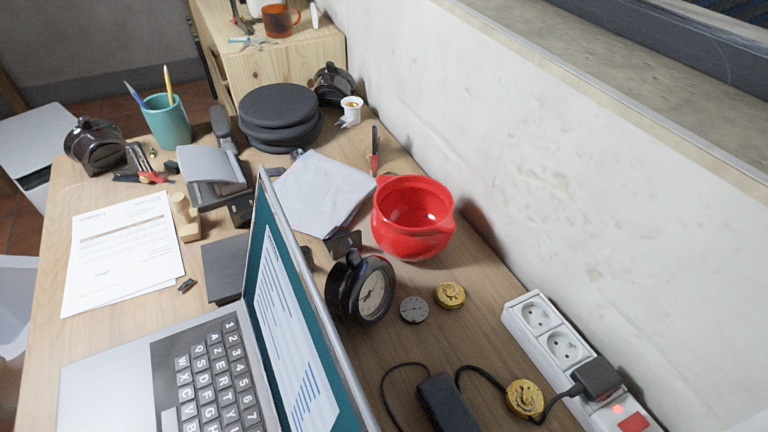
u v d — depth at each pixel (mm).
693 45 409
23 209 1736
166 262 617
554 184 483
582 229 464
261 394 468
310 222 668
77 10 2084
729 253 327
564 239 496
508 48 478
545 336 496
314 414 333
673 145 339
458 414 445
